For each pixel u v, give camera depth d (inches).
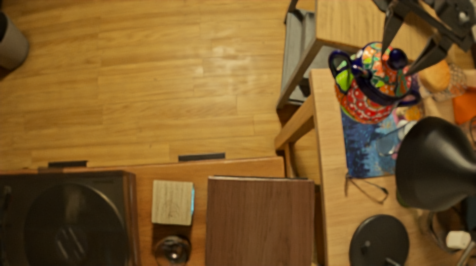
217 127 64.66
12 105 63.89
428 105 33.83
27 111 63.81
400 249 30.16
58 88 64.88
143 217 36.18
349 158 32.38
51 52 66.19
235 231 23.52
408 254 30.30
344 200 31.78
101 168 36.95
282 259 23.28
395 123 33.18
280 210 23.88
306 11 63.19
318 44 37.57
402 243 30.30
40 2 68.28
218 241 23.36
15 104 63.96
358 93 19.88
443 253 31.08
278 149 62.88
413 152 17.03
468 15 12.19
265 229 23.61
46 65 65.66
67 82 65.16
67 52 66.28
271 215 23.80
